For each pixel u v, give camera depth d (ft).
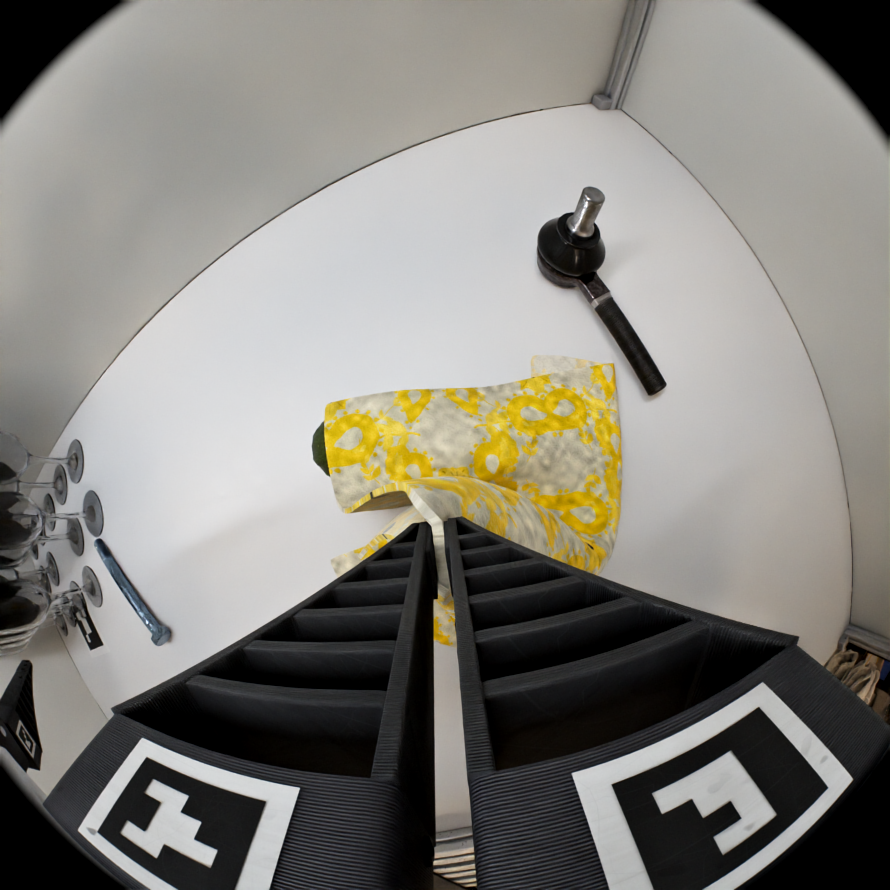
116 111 0.254
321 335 0.933
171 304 0.993
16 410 0.678
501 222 0.914
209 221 0.817
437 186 0.937
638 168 0.893
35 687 0.555
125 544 0.962
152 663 0.933
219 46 0.279
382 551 0.245
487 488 0.483
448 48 0.564
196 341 0.970
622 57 0.611
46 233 0.366
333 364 0.925
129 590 0.908
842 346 0.606
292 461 0.920
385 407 0.762
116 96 0.211
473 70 0.677
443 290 0.914
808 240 0.548
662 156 0.888
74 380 0.898
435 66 0.629
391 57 0.550
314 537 0.905
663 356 0.859
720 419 0.835
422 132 0.905
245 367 0.948
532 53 0.627
